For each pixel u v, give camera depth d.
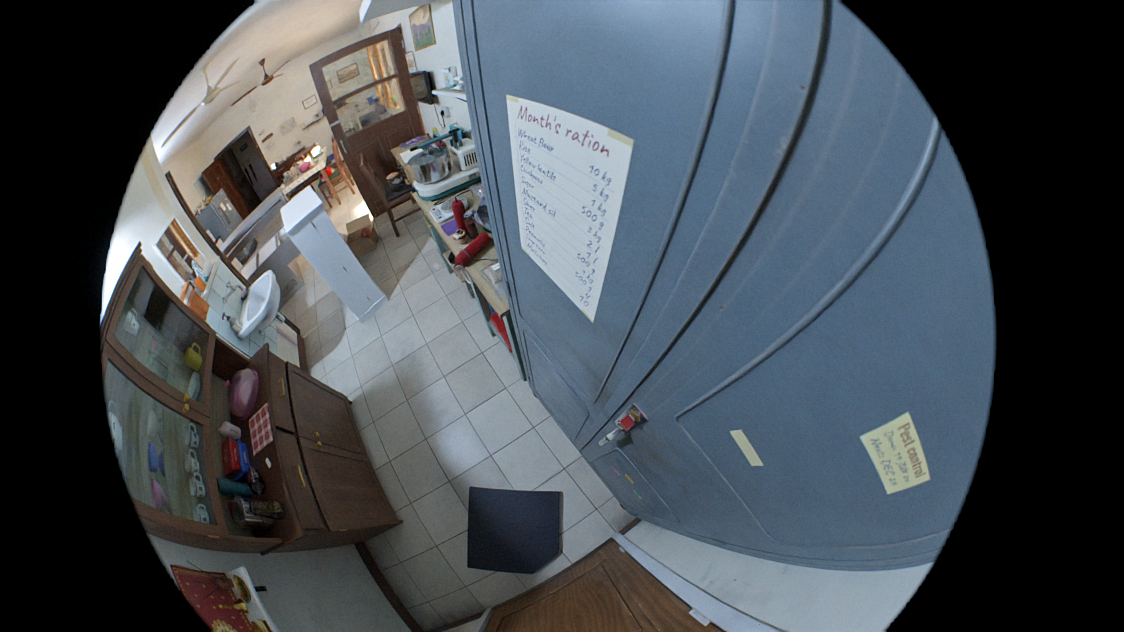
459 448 1.512
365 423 1.566
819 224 0.099
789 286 0.140
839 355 0.119
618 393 0.497
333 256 1.429
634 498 0.910
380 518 1.070
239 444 0.594
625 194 0.231
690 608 0.370
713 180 0.149
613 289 0.342
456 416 1.606
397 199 2.136
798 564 0.201
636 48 0.114
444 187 1.333
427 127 2.067
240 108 1.290
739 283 0.179
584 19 0.115
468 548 1.193
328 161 2.980
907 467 0.056
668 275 0.246
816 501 0.166
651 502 0.738
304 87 2.148
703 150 0.140
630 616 0.484
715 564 0.465
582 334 0.508
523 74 0.214
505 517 1.290
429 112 1.791
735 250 0.165
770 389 0.194
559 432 1.557
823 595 0.122
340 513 0.820
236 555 0.283
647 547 0.855
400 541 1.208
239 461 0.553
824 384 0.138
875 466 0.092
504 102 0.276
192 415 0.335
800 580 0.200
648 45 0.106
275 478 0.605
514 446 1.520
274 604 0.273
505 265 0.681
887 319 0.075
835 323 0.115
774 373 0.184
